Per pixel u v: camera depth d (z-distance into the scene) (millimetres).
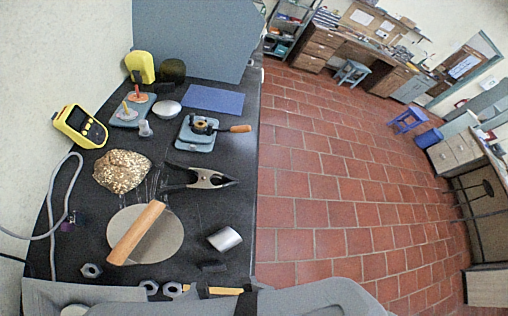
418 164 2191
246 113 557
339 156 1750
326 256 1175
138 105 438
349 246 1267
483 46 3540
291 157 1560
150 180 368
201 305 107
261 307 104
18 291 153
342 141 1886
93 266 233
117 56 393
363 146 1963
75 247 249
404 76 2395
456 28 1753
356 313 84
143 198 344
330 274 1106
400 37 2158
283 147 1590
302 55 2240
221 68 556
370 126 2255
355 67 2278
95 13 229
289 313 94
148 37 422
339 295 108
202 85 573
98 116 402
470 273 1318
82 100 333
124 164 329
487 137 1719
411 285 1204
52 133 269
